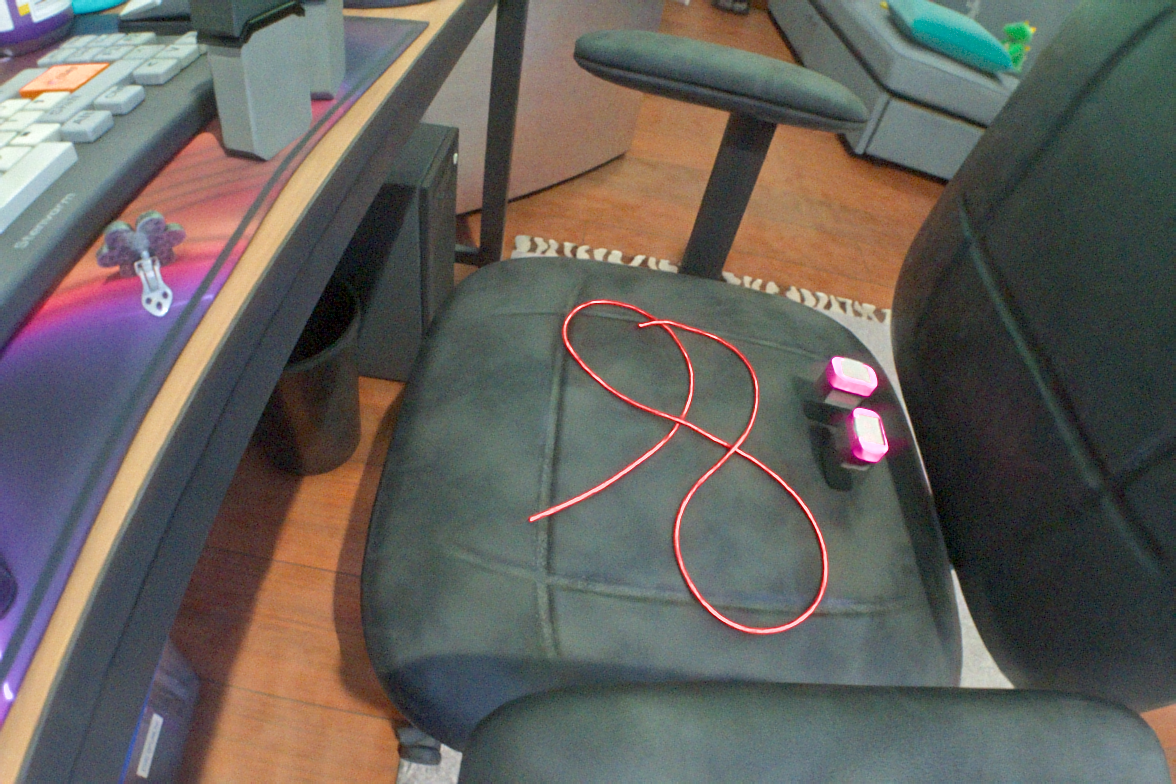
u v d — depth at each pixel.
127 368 0.166
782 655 0.397
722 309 0.600
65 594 0.128
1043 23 1.746
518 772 0.162
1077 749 0.171
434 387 0.506
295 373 0.753
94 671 0.130
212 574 0.845
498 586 0.402
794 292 1.419
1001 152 0.428
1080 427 0.325
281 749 0.722
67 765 0.118
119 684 0.144
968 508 0.421
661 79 0.500
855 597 0.428
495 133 0.926
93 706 0.132
